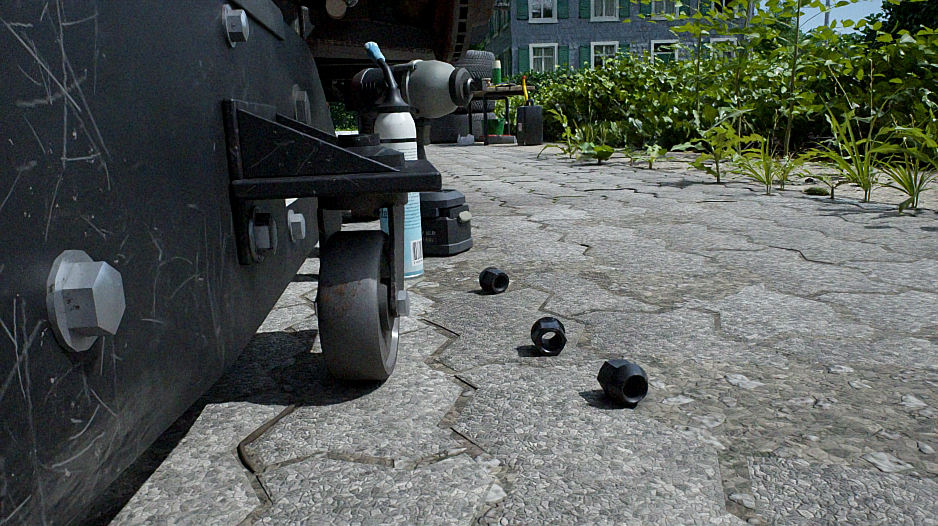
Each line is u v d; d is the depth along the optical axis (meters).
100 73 0.221
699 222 1.070
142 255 0.247
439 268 0.806
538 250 0.884
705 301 0.612
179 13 0.307
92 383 0.202
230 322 0.364
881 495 0.295
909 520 0.276
